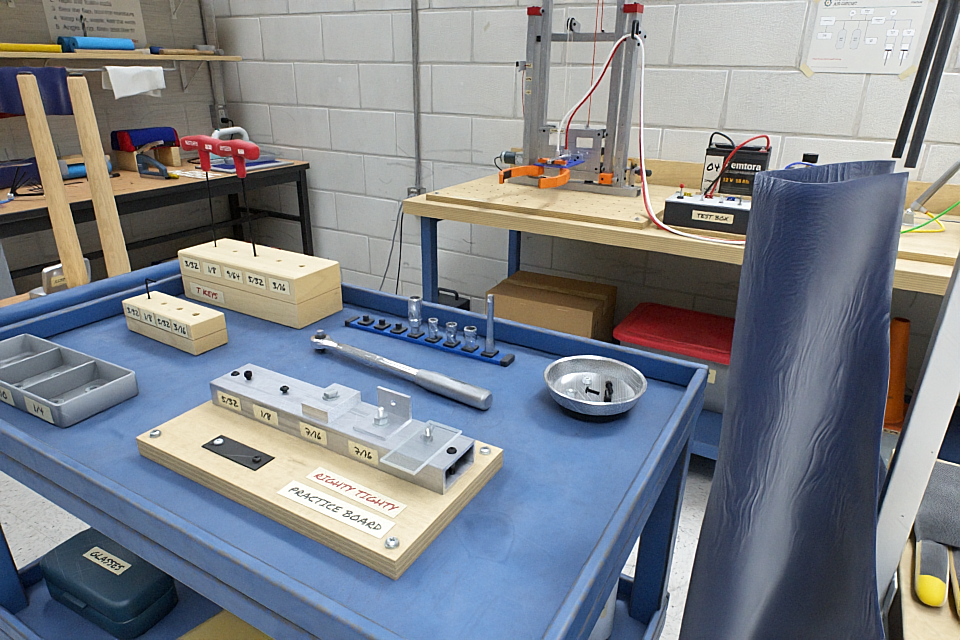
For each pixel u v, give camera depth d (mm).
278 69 3036
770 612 644
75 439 603
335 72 2870
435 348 804
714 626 575
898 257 1430
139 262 3063
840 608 543
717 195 1957
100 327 855
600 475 561
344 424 551
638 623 822
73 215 2196
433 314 870
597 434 623
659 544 769
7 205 2095
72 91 1003
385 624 409
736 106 2084
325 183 3127
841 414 517
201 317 778
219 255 915
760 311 453
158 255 3143
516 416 653
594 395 666
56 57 2350
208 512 508
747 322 464
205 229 2972
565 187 2066
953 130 1820
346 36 2774
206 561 440
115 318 885
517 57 2410
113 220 1089
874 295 468
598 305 2111
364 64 2775
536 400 684
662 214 1807
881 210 438
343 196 3095
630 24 1799
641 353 731
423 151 2770
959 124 1808
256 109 3199
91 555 836
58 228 1166
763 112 2050
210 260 903
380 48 2707
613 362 703
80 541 861
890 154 1915
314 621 391
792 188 414
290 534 486
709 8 2030
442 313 861
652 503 549
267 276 851
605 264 2510
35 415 636
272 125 3179
